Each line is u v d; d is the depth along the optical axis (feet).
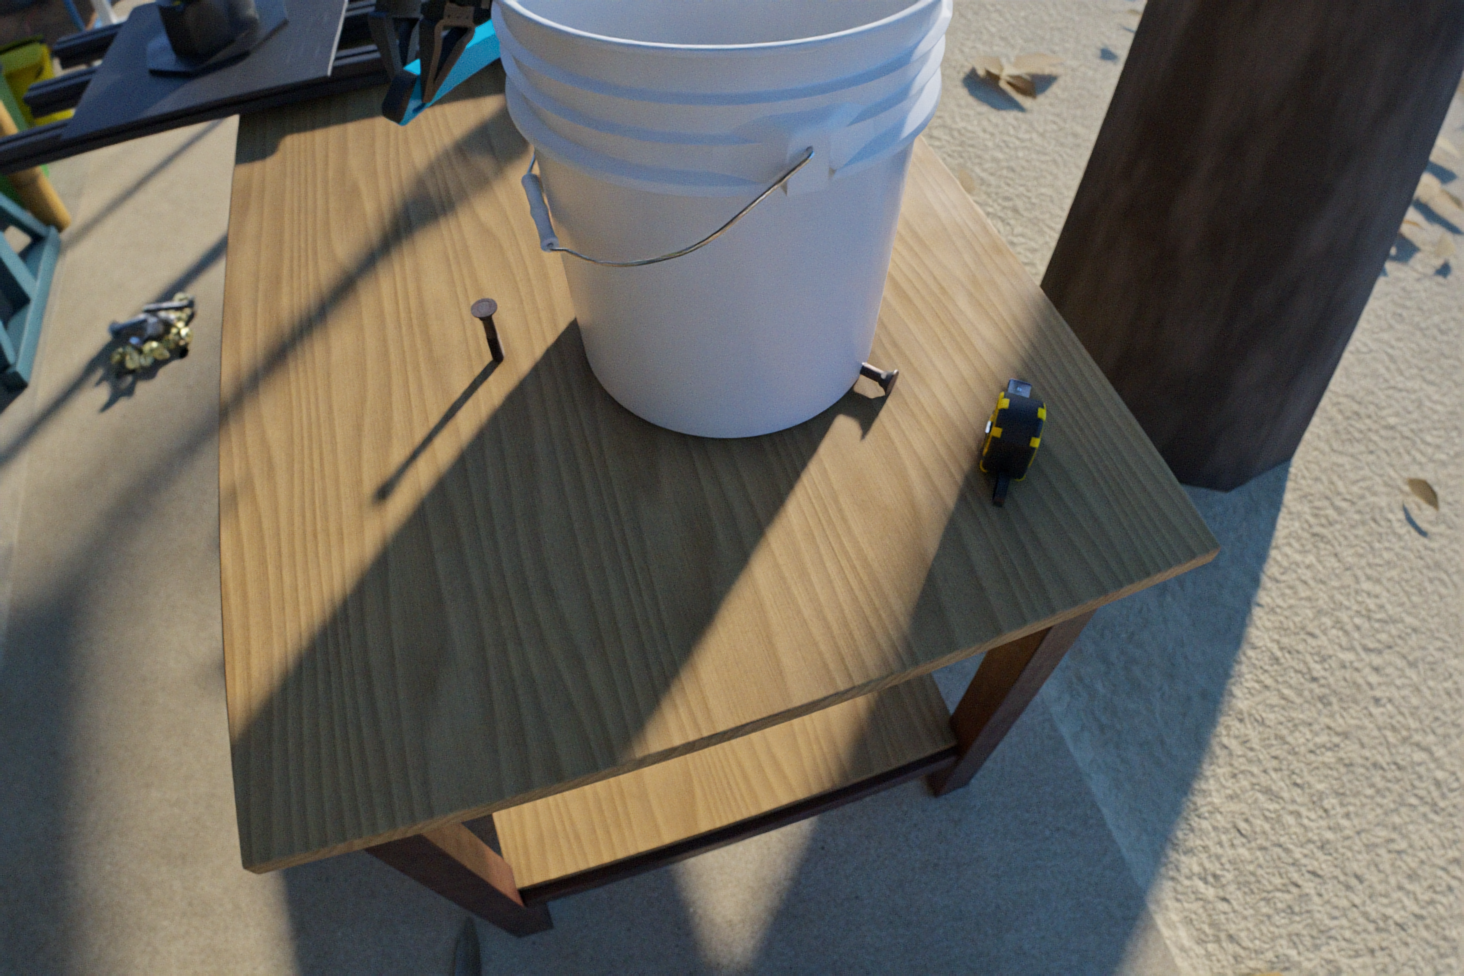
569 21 2.179
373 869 4.242
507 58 1.848
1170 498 2.414
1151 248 4.744
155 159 7.720
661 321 2.145
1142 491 2.427
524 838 3.689
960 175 7.272
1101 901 4.166
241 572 2.267
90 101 3.406
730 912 4.177
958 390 2.625
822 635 2.191
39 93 3.533
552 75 1.648
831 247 2.006
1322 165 3.901
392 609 2.217
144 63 3.564
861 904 4.197
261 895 4.125
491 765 1.996
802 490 2.428
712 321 2.113
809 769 3.881
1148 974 3.944
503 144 3.311
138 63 3.570
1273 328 4.655
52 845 4.174
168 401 5.983
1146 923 4.090
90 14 8.394
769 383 2.330
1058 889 4.211
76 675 4.767
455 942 4.054
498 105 3.467
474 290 2.858
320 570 2.276
